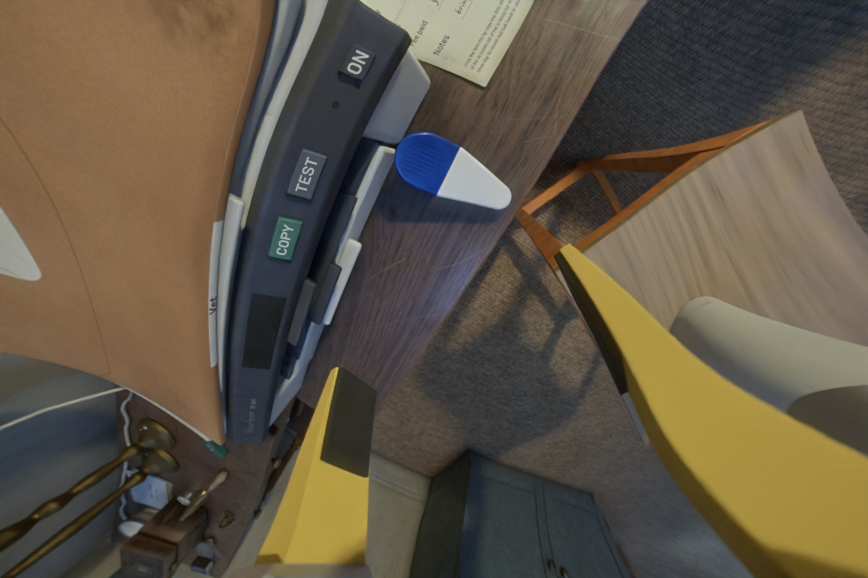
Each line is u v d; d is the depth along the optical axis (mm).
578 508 1251
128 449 450
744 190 259
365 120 148
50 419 431
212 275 140
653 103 741
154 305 159
